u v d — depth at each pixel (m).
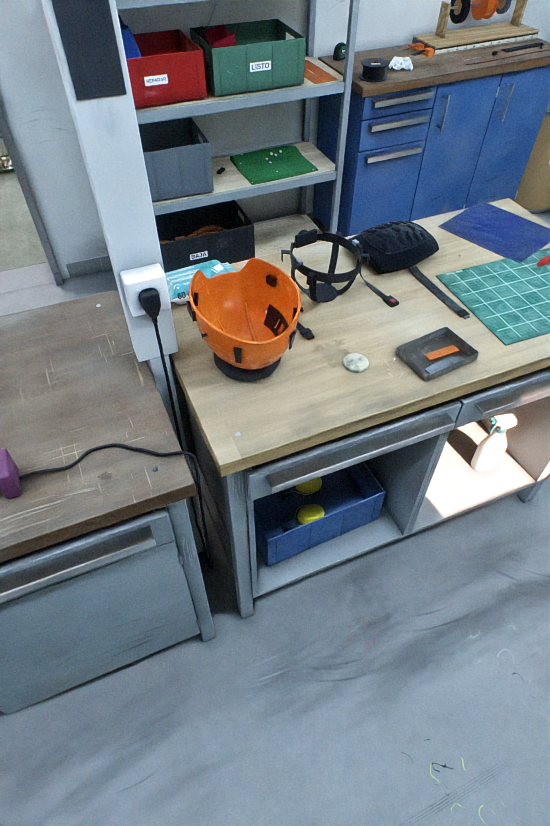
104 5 0.725
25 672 1.286
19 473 1.013
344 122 2.482
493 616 1.727
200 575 1.342
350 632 1.691
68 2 0.709
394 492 1.703
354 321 1.313
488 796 1.420
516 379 1.409
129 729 1.516
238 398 1.142
